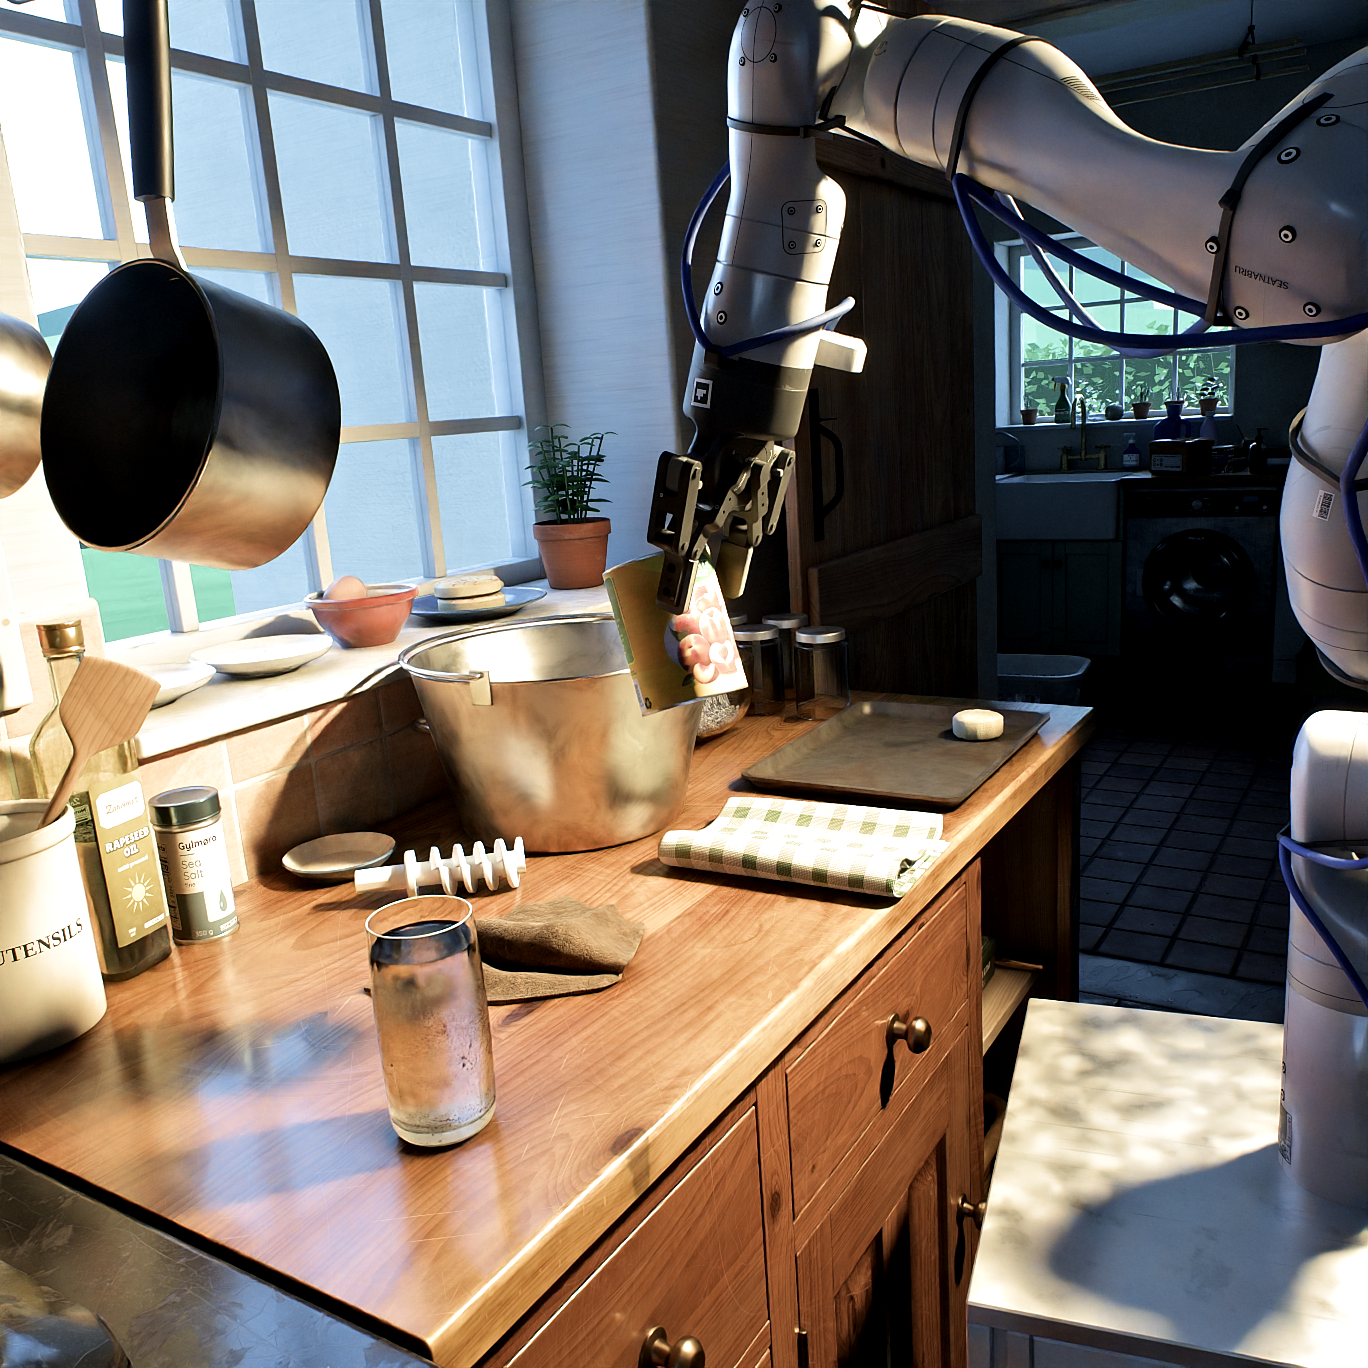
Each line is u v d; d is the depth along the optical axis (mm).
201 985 959
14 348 802
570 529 1733
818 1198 986
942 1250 1287
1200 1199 833
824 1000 921
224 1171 713
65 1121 778
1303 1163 833
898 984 1105
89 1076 831
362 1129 746
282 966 983
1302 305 495
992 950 1646
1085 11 2242
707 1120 779
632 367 1811
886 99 626
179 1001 934
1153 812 3763
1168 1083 972
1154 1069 993
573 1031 847
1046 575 5538
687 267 753
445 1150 718
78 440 715
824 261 715
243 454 635
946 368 2341
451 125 1710
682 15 1734
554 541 1747
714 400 736
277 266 1477
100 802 940
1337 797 761
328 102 1527
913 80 611
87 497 708
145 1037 881
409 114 1642
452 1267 618
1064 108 551
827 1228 1005
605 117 1736
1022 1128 926
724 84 1841
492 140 1782
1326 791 765
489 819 1195
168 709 1158
